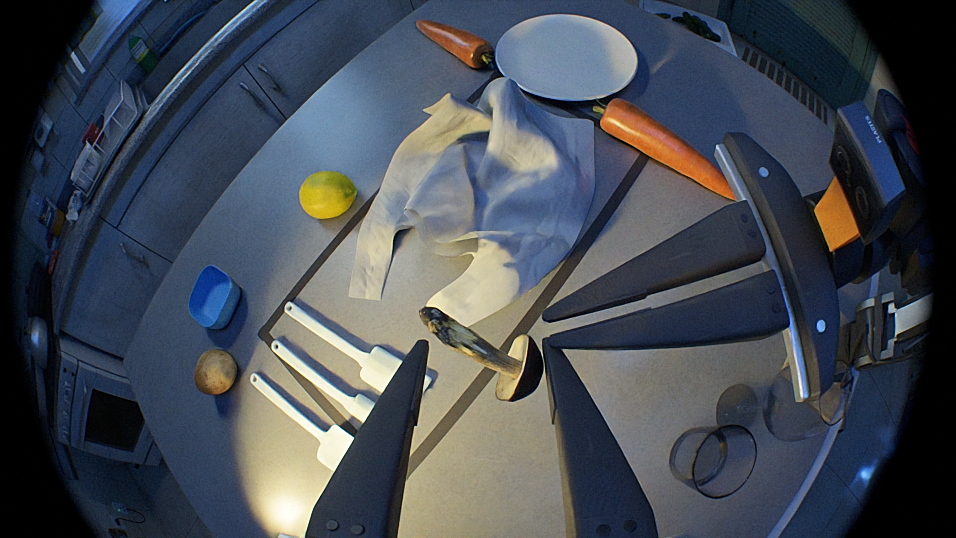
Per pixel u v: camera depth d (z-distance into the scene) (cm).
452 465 45.0
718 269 15.7
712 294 15.2
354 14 103.8
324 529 10.1
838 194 10.5
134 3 60.9
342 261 57.8
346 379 51.3
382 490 11.8
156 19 76.0
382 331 52.8
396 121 65.9
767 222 14.8
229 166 103.1
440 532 42.0
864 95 89.5
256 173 69.0
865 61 68.4
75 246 62.1
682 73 59.7
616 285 17.3
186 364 57.3
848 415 82.2
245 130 100.6
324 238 60.0
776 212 14.1
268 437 50.1
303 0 86.5
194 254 65.6
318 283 57.3
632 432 42.5
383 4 109.1
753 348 42.3
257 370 54.2
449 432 46.6
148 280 95.1
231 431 51.3
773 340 41.9
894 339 19.9
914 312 15.5
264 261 60.9
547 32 66.9
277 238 62.0
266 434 50.3
